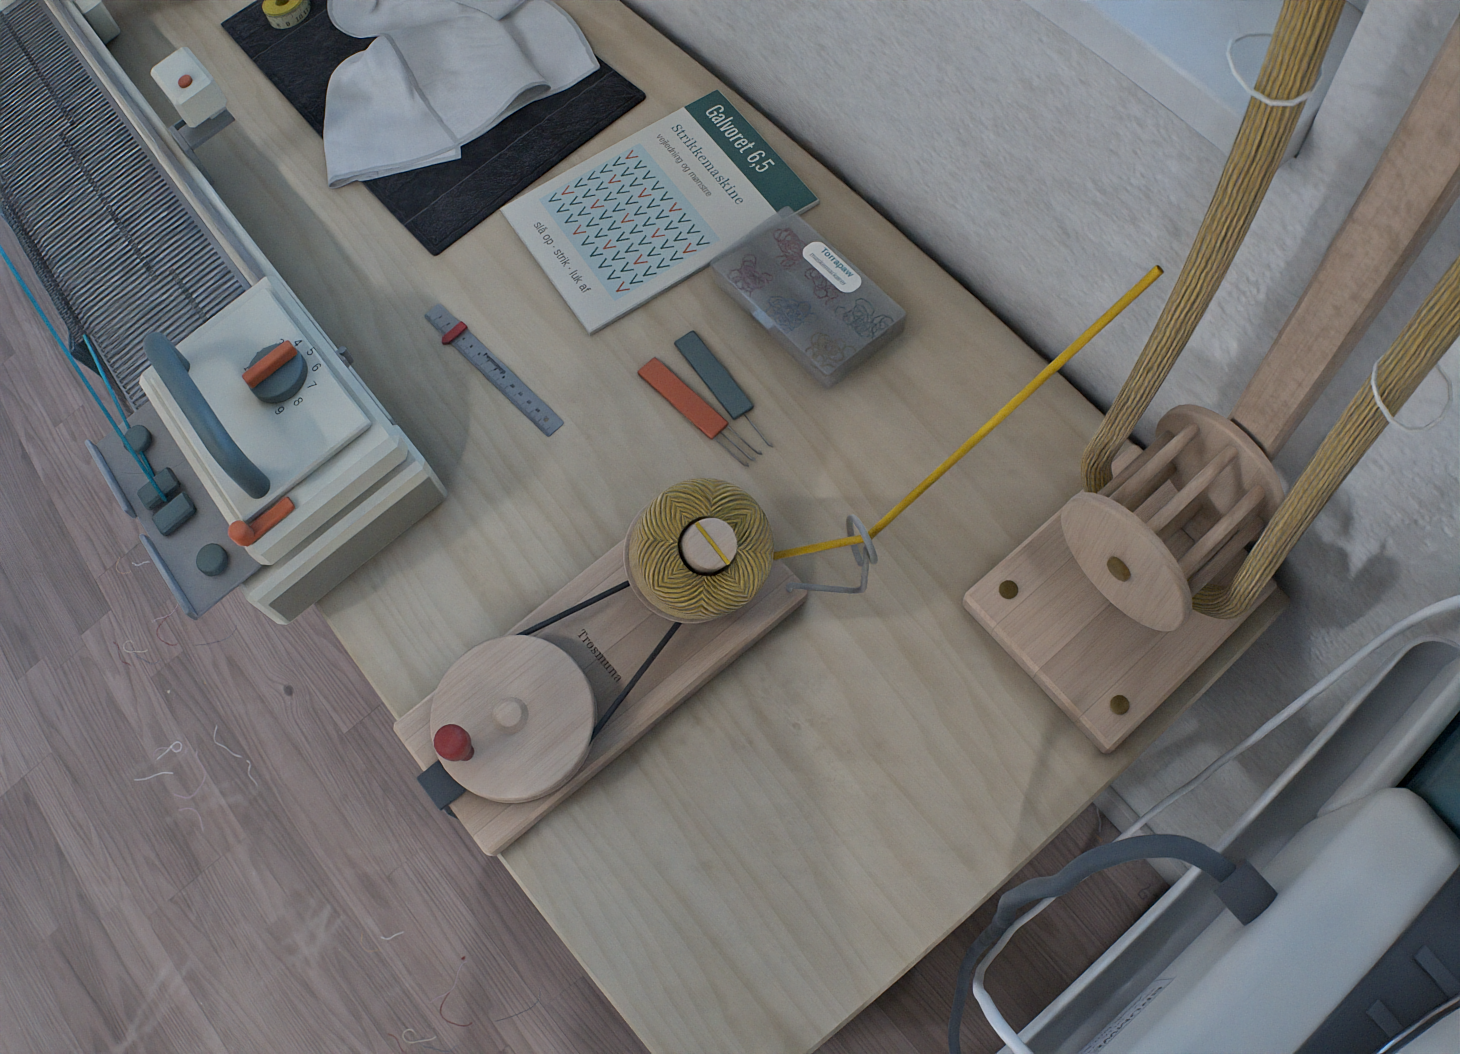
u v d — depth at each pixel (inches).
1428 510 23.96
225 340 31.09
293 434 29.81
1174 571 23.52
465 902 58.23
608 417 33.87
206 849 60.22
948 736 29.87
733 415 33.36
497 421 34.15
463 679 29.92
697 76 38.14
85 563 66.93
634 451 33.42
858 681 30.58
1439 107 14.77
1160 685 29.01
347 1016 56.62
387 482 30.93
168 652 64.40
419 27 38.30
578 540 32.62
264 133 39.19
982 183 30.75
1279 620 32.55
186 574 30.18
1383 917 18.22
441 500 33.01
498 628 31.94
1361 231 17.78
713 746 30.32
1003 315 34.69
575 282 35.34
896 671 30.58
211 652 64.16
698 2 36.44
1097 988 22.89
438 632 32.05
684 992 28.23
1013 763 29.48
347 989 57.10
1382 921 18.20
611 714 29.55
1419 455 23.14
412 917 58.16
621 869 29.42
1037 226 30.00
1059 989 54.26
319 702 62.58
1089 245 28.64
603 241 35.78
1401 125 15.66
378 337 35.58
